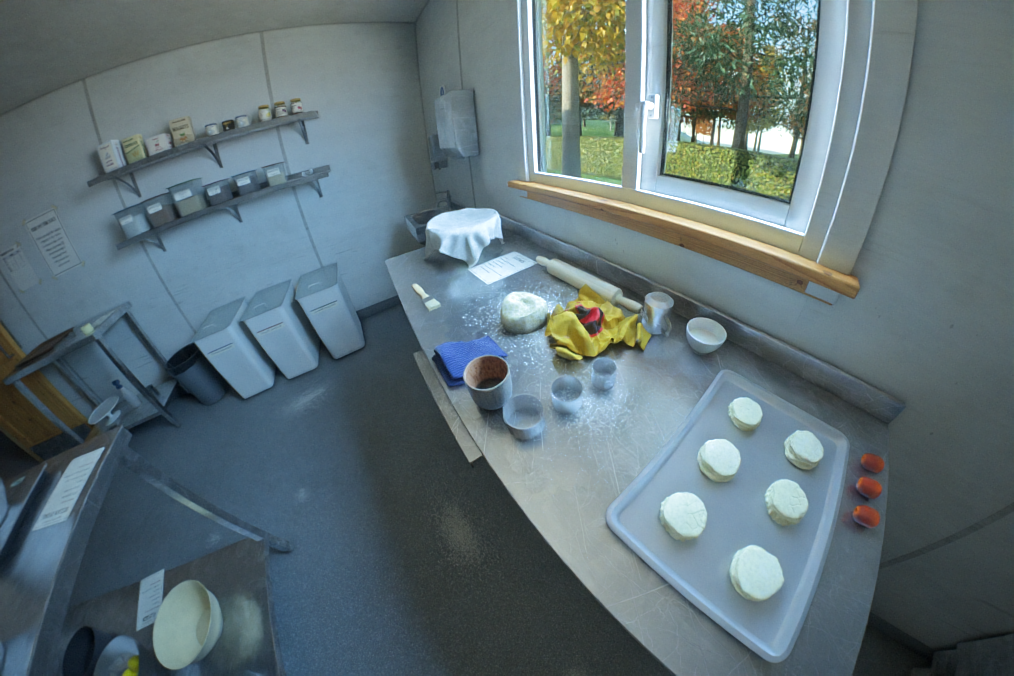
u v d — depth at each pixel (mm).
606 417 451
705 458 342
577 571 241
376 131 1673
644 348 597
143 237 659
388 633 457
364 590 566
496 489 1017
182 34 505
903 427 301
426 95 1691
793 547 214
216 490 673
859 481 250
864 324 355
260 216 1313
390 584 611
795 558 201
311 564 585
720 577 209
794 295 461
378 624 475
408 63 1601
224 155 1019
